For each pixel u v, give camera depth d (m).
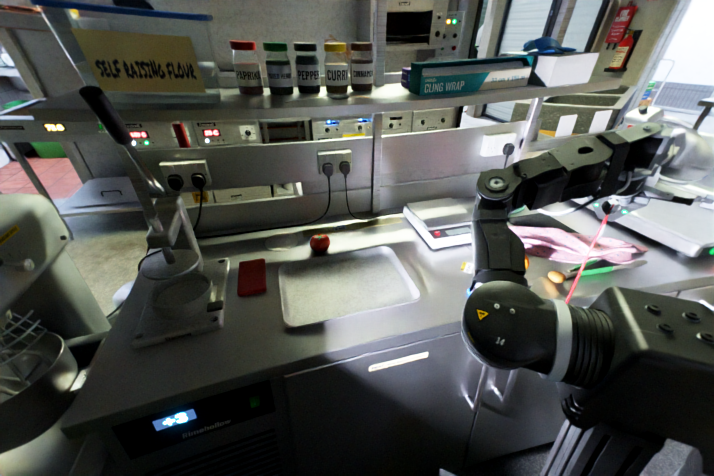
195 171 1.039
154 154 1.020
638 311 0.410
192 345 0.785
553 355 0.415
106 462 0.982
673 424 0.399
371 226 1.231
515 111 2.868
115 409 0.672
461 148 1.297
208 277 0.891
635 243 1.145
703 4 5.753
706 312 0.414
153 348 0.783
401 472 1.161
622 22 3.857
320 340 0.788
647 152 0.535
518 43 5.546
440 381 0.960
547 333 0.421
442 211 1.218
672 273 1.018
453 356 0.916
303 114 0.825
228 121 2.610
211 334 0.810
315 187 1.248
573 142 0.559
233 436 0.883
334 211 1.296
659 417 0.400
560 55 0.980
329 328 0.818
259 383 0.812
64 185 3.670
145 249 2.694
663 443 0.449
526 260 0.989
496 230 0.511
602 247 1.106
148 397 0.688
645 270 1.027
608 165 0.573
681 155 1.233
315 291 0.929
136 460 0.819
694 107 5.922
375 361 0.833
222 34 3.026
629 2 3.805
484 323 0.435
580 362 0.408
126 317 0.864
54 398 0.905
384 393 0.913
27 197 0.937
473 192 1.441
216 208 1.162
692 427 0.393
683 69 6.008
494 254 0.493
